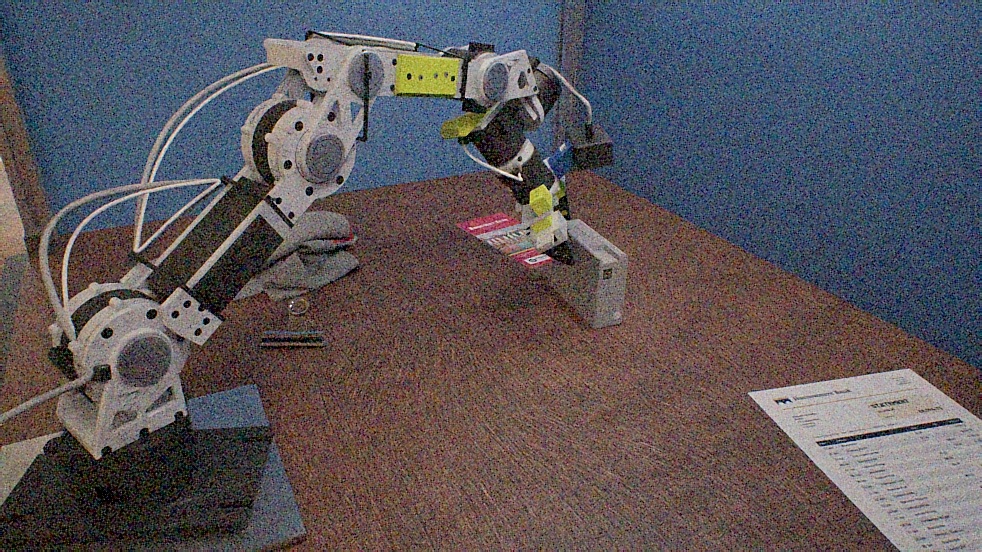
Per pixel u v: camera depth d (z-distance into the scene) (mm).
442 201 1328
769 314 950
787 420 749
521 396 785
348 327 917
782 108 1015
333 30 1239
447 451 704
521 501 644
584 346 878
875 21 867
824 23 930
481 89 776
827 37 930
